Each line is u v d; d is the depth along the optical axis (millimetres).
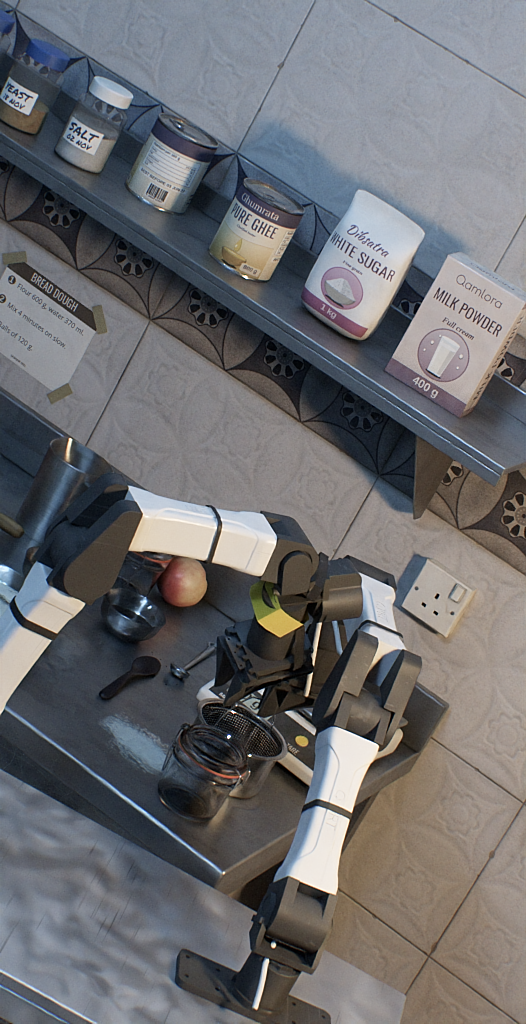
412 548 3608
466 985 3661
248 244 3417
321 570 2812
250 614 3695
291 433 3667
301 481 3671
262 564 2758
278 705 3202
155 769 3150
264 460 3692
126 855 2955
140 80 3699
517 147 3462
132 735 3203
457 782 3626
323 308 3411
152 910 2870
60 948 2699
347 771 2828
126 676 3314
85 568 2666
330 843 2792
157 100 3691
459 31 3476
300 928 2748
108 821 3097
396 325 3544
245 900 3803
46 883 2806
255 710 3368
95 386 3799
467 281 3301
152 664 3417
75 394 3816
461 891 3645
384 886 3698
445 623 3569
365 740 2850
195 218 3598
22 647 2718
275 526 2791
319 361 3325
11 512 3662
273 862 3482
